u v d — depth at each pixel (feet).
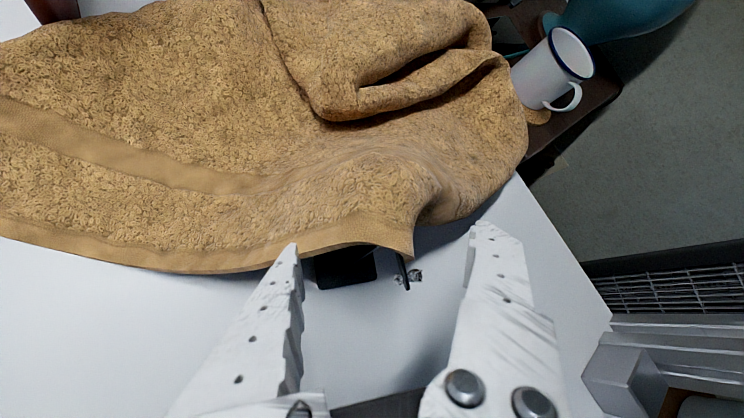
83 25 0.494
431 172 0.448
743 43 1.684
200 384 0.197
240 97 0.621
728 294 1.565
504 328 0.184
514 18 1.772
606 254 2.865
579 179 2.735
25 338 0.427
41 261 0.458
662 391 0.733
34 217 0.459
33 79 0.458
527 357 0.167
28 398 0.412
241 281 0.557
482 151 0.720
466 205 0.546
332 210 0.390
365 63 0.558
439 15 0.642
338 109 0.588
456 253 0.759
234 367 0.208
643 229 2.525
